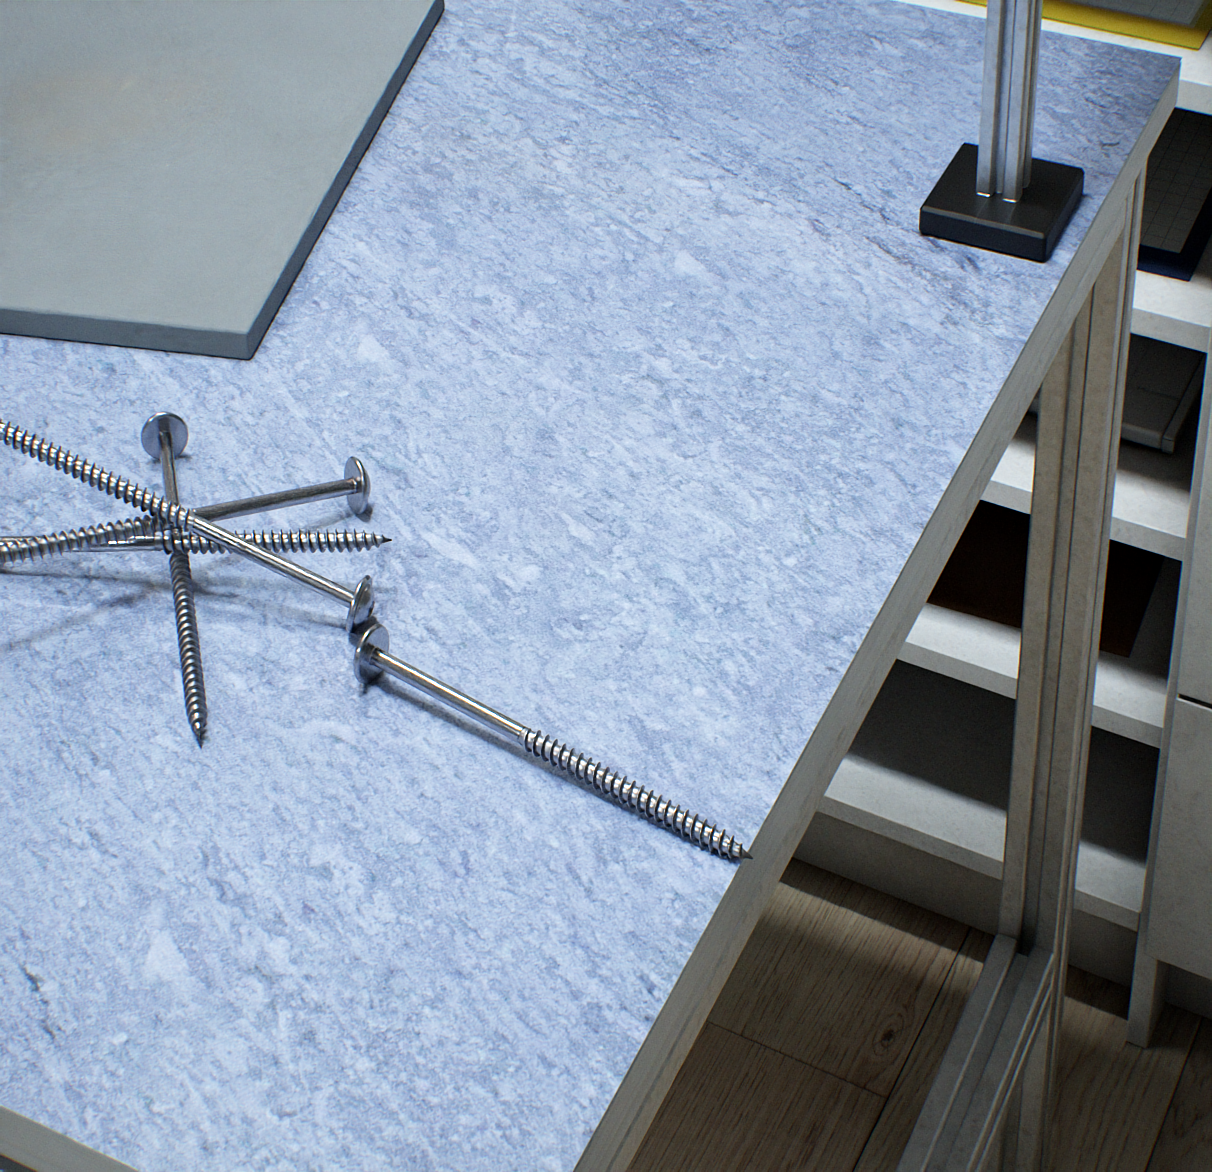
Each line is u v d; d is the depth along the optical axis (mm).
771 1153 1586
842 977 1701
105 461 930
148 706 818
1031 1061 1453
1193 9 1361
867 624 836
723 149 1098
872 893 1763
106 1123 681
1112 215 1073
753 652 827
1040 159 1053
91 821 776
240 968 725
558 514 892
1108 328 1184
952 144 1093
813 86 1141
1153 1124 1592
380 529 889
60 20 1201
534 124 1124
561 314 997
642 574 862
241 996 716
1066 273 1009
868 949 1721
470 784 782
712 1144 1594
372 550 880
